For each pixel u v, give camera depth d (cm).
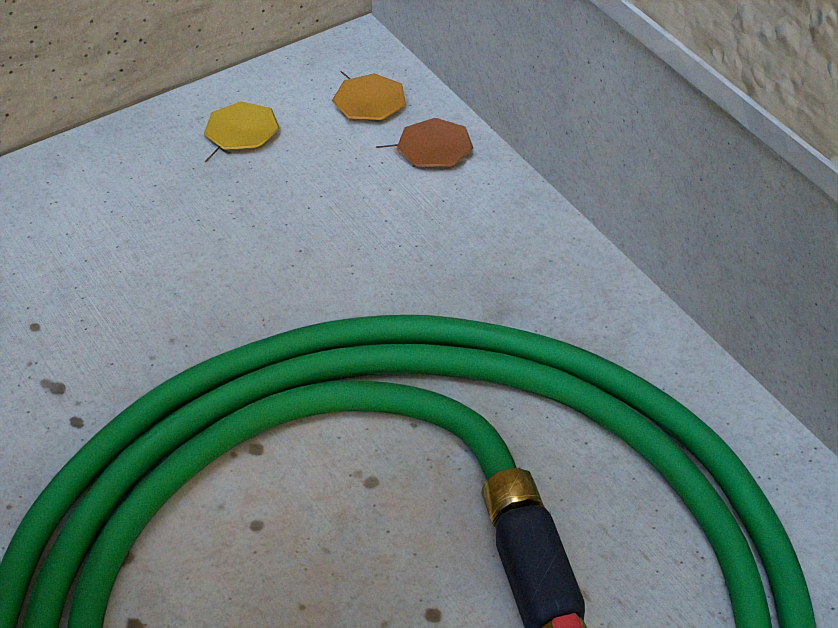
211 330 87.7
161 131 99.6
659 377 84.6
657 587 75.5
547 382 82.7
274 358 84.7
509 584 75.8
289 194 95.3
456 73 100.2
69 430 83.1
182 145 98.6
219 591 76.0
